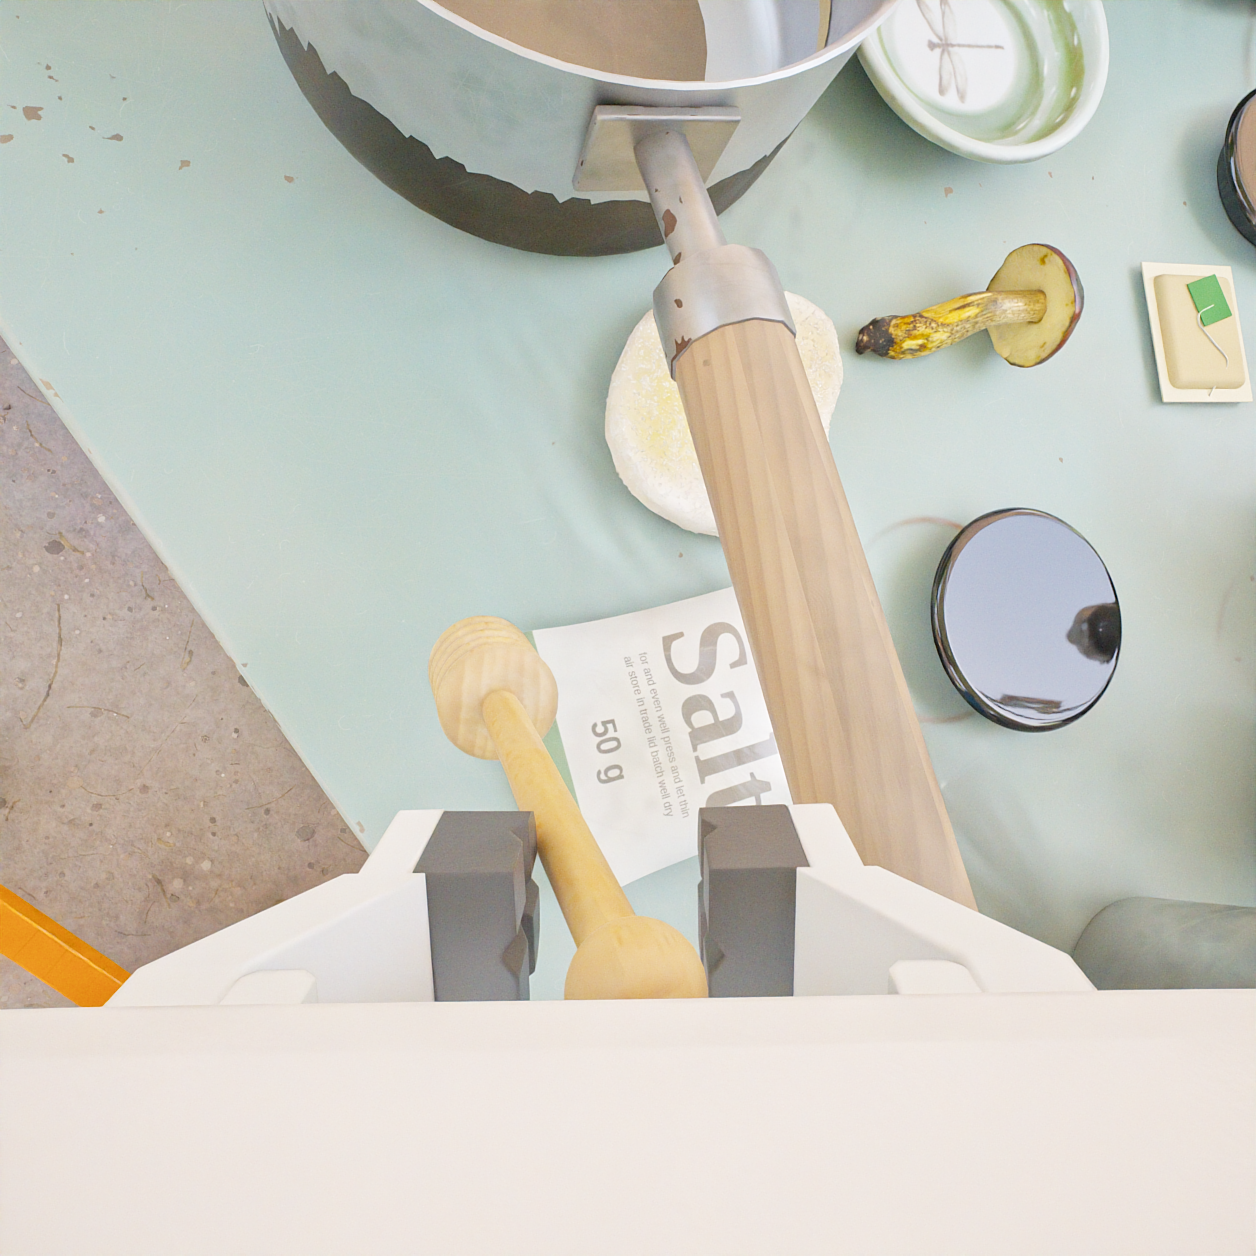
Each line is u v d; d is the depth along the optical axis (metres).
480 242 0.248
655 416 0.242
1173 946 0.239
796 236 0.276
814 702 0.143
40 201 0.218
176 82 0.231
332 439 0.231
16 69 0.221
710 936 0.090
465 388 0.242
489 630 0.159
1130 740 0.287
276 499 0.225
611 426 0.240
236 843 0.891
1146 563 0.298
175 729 0.888
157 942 0.862
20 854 0.840
